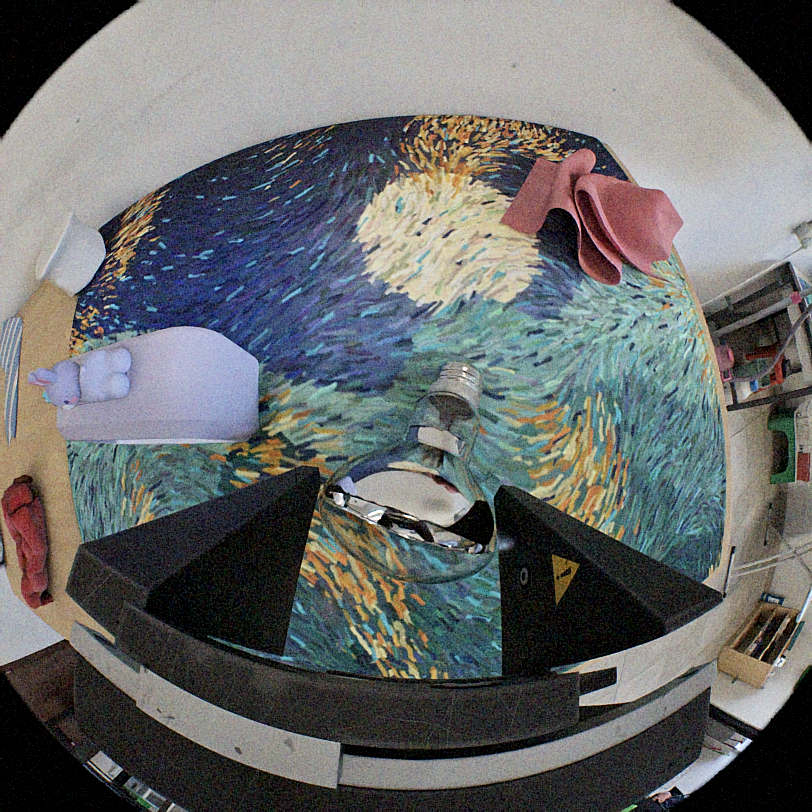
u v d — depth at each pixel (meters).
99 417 0.097
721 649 0.874
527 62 0.145
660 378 0.191
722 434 0.189
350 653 0.161
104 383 0.085
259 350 0.184
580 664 0.161
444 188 0.204
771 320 1.095
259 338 0.184
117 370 0.089
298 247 0.193
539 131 0.224
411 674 0.160
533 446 0.181
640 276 0.203
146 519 0.166
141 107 0.096
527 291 0.194
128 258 0.190
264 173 0.203
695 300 0.206
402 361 0.185
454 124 0.217
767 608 0.749
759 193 0.180
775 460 1.093
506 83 0.179
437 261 0.195
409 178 0.204
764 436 1.108
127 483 0.168
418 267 0.194
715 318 0.972
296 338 0.185
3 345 0.169
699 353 0.197
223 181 0.202
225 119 0.169
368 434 0.180
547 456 0.181
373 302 0.190
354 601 0.166
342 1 0.070
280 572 0.079
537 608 0.068
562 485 0.179
